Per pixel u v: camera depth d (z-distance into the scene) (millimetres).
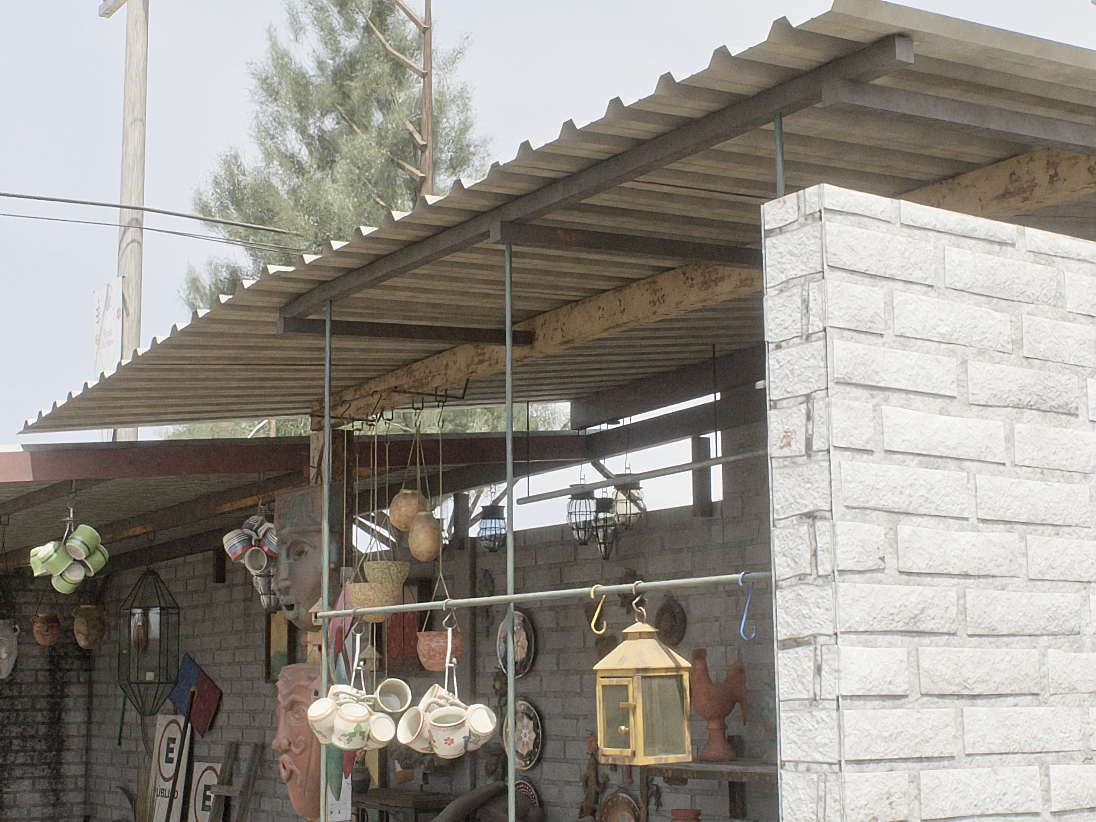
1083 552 2871
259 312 4574
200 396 5696
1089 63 2935
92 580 12292
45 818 11896
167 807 10330
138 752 11300
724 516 6537
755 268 4046
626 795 6857
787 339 2679
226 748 9966
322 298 4328
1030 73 2953
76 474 5881
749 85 2942
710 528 6603
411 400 5565
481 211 3768
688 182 3562
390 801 7570
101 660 12008
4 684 11862
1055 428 2878
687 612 6677
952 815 2612
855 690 2533
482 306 4794
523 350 4949
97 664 12066
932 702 2627
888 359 2670
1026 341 2863
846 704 2525
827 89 2798
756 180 3647
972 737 2661
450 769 8033
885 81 2956
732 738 6357
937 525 2687
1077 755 2798
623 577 7042
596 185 3367
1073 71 2953
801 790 2569
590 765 7072
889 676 2577
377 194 15667
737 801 6317
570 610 7331
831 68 2824
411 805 7416
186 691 10597
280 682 5846
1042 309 2902
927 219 2766
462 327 4774
